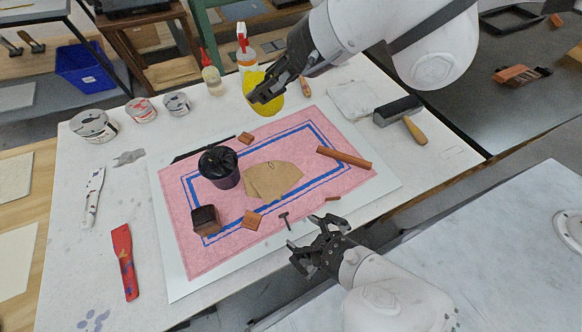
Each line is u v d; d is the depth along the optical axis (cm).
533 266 49.1
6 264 57.4
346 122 73.0
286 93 82.2
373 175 62.1
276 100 39.0
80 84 170.4
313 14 25.3
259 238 53.3
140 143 70.7
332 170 63.1
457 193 157.0
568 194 57.7
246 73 40.7
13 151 75.7
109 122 69.9
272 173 58.6
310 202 58.1
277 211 56.9
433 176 63.1
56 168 66.1
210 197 59.1
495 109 76.5
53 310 47.8
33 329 50.4
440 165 65.0
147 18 145.1
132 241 54.6
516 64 88.8
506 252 50.5
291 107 78.3
